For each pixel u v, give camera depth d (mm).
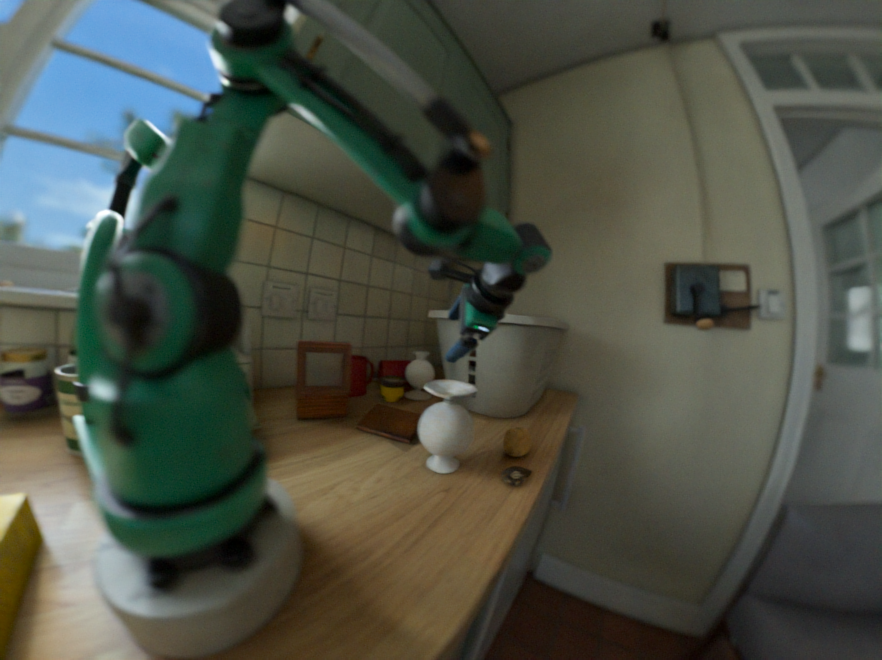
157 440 63
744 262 411
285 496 148
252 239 433
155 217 68
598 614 463
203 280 88
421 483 257
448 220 133
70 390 100
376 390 615
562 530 670
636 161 606
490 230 168
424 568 139
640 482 547
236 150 97
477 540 173
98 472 58
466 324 262
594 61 655
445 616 99
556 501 646
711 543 359
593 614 468
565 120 761
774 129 288
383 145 128
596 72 657
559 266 786
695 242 505
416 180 141
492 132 767
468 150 123
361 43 89
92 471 56
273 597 79
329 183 463
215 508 75
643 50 520
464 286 308
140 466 55
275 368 499
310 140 317
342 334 656
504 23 583
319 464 260
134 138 132
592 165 706
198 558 66
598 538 587
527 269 205
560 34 581
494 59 762
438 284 1014
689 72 432
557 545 669
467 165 136
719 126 410
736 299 425
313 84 102
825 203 460
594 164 701
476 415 506
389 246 776
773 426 325
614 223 666
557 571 628
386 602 106
